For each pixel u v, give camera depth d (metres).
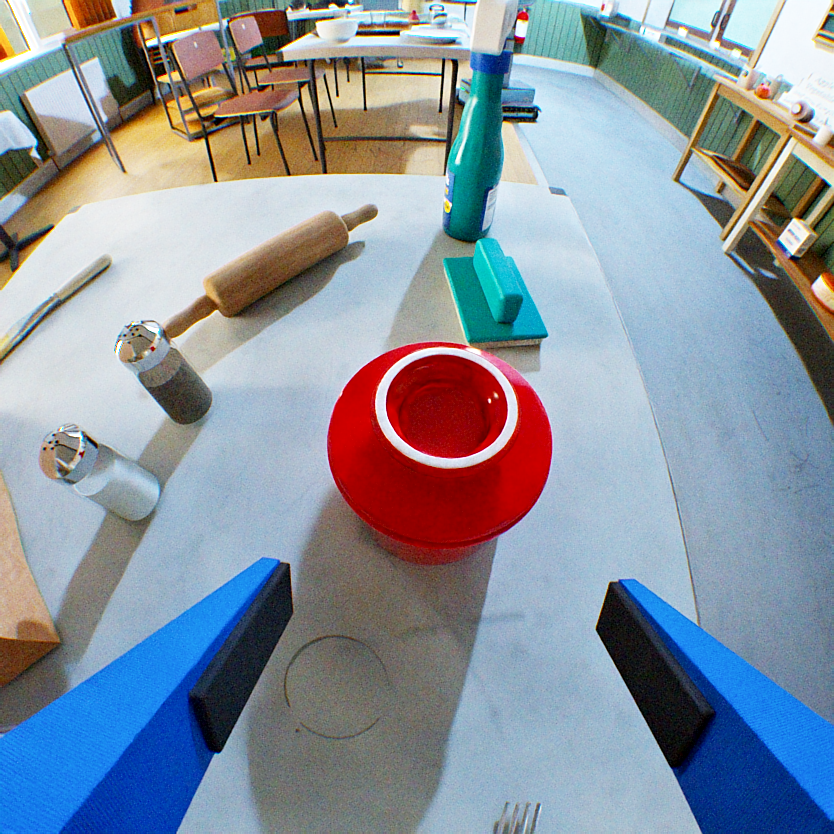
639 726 0.166
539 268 0.356
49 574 0.190
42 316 0.307
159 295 0.324
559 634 0.196
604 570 0.215
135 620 0.185
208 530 0.218
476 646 0.192
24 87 1.629
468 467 0.133
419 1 1.775
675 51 1.923
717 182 2.210
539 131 2.403
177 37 2.035
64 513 0.213
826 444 1.121
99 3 1.887
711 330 1.386
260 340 0.296
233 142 2.186
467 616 0.201
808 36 1.134
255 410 0.263
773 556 0.907
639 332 1.342
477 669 0.186
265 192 0.422
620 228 1.728
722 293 1.530
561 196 0.440
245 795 0.142
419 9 1.823
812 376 1.303
